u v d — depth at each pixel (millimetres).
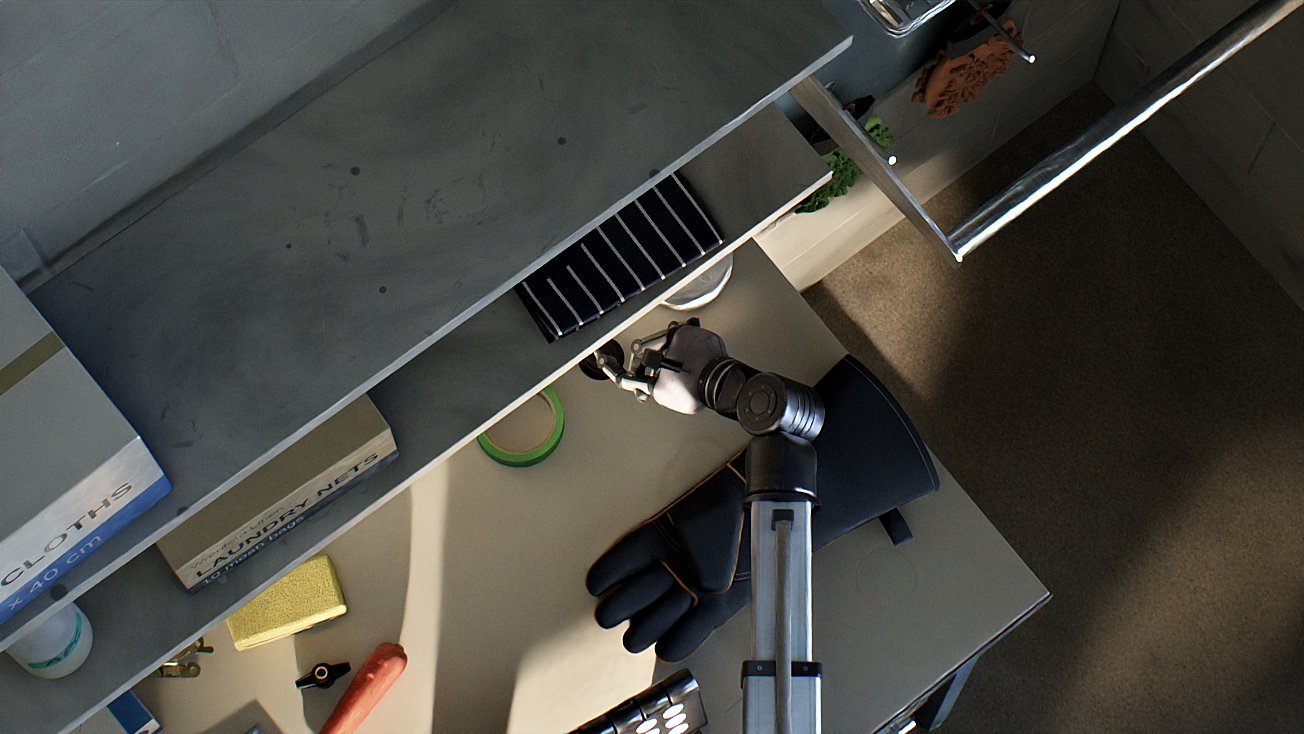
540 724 3057
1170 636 3945
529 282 2657
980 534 3136
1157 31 3962
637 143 2372
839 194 3529
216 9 2178
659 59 2402
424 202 2353
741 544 3106
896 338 4119
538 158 2367
